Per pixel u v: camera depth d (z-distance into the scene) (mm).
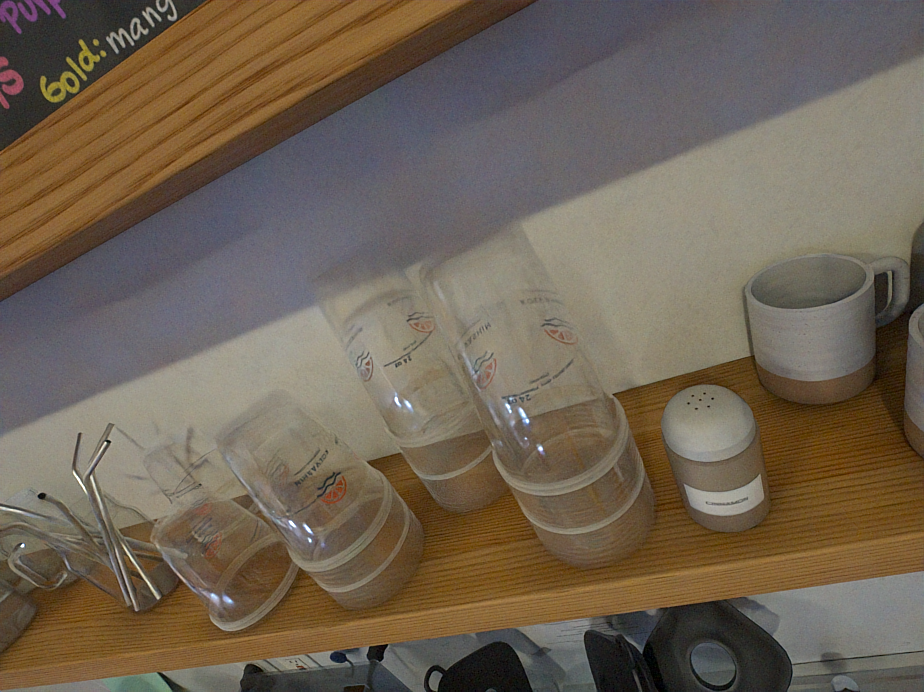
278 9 157
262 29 161
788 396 370
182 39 165
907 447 311
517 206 385
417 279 430
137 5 287
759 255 388
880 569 289
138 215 312
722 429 276
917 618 629
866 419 340
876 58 308
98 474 639
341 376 502
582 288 420
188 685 1006
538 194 378
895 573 290
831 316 316
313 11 157
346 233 412
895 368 362
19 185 201
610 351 453
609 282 414
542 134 353
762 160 349
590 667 652
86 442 603
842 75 315
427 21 155
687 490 312
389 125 360
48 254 233
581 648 753
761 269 395
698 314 423
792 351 342
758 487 296
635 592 327
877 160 341
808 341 331
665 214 377
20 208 207
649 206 375
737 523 309
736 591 315
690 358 449
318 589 436
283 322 470
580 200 377
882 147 336
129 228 428
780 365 357
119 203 201
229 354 500
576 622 706
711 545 316
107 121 183
